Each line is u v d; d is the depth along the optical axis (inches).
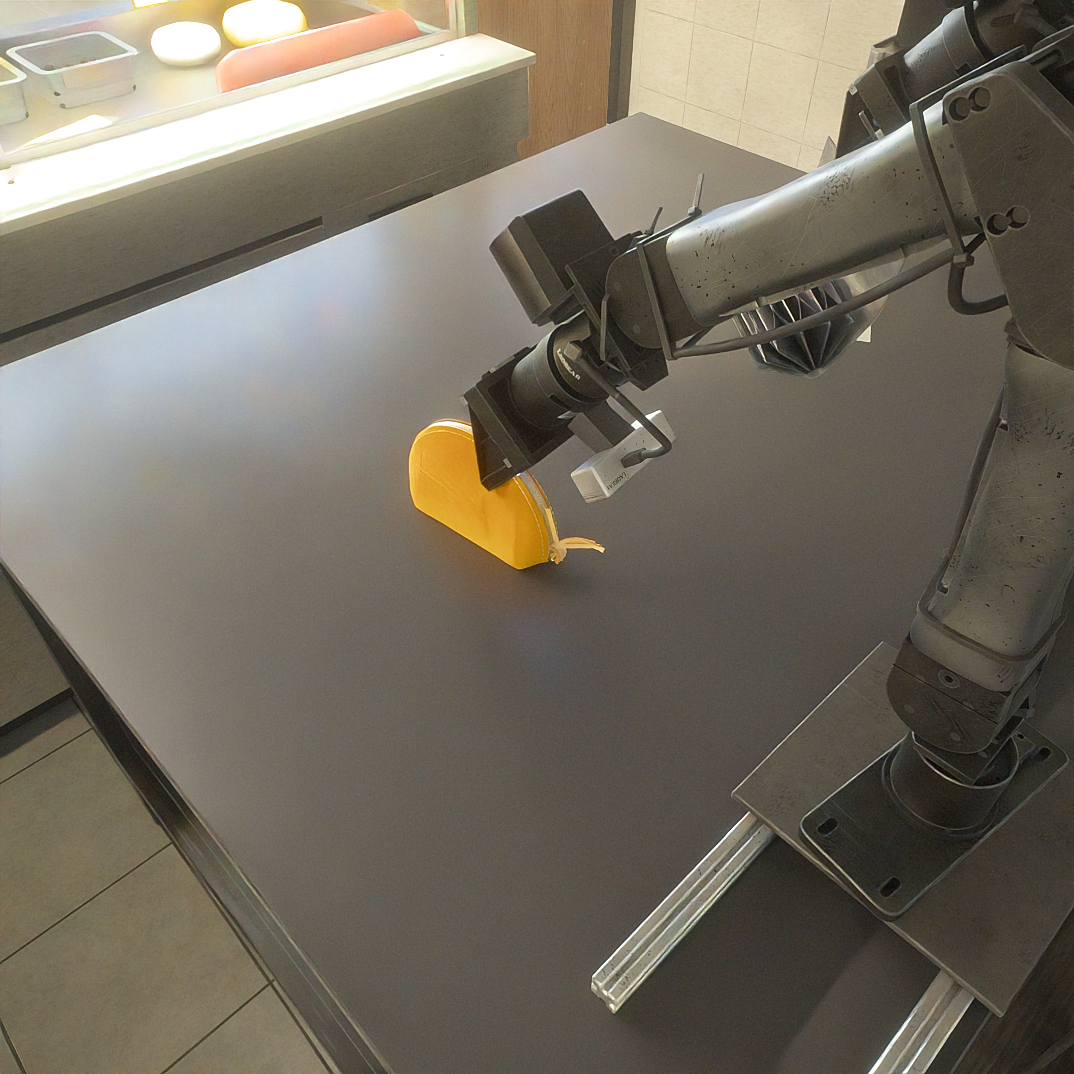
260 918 47.91
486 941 22.76
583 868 24.05
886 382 39.02
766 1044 21.17
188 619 30.05
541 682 28.20
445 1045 21.16
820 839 23.08
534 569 31.53
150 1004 53.00
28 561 31.92
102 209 47.44
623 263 21.41
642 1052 21.05
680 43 100.99
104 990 53.57
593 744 26.65
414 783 25.80
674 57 102.40
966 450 35.86
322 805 25.35
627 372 23.55
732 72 98.00
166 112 52.80
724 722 27.17
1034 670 20.93
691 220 21.52
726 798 25.44
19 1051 51.47
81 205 45.90
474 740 26.77
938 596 19.61
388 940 22.80
